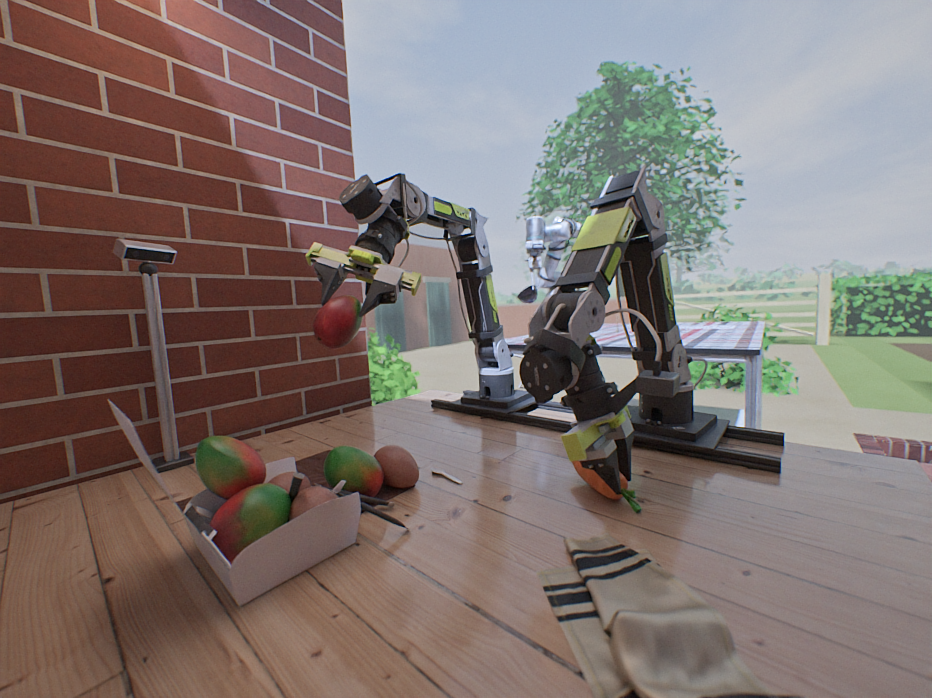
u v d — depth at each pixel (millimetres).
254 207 930
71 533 507
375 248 615
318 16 1049
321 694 274
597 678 274
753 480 556
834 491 513
